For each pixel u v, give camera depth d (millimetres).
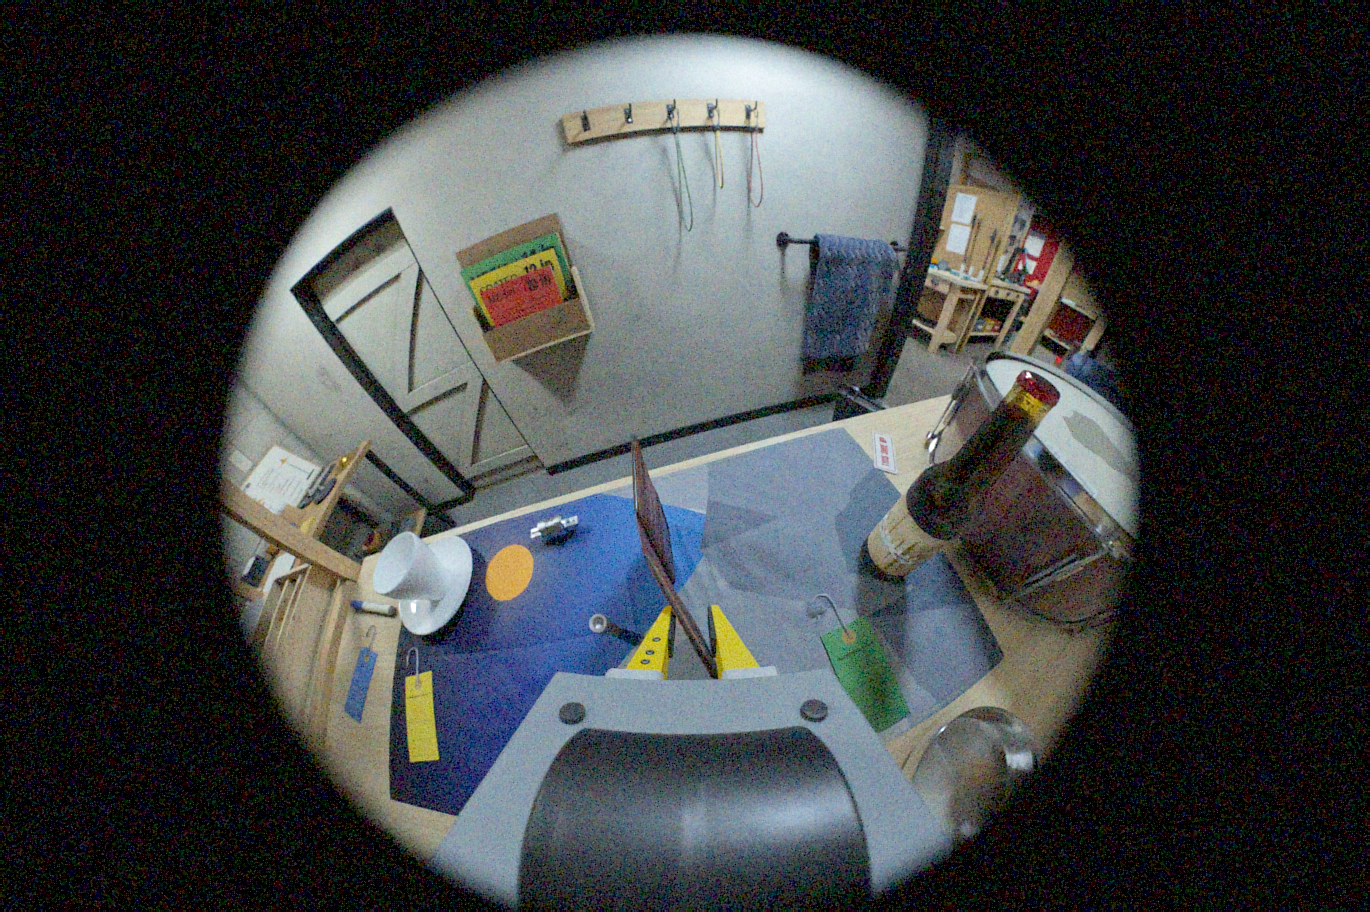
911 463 333
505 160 473
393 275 633
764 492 339
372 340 776
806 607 245
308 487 767
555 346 1056
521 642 257
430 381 1039
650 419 1503
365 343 768
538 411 1274
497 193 547
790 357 1383
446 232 577
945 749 127
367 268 568
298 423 753
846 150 578
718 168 633
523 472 1677
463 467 1469
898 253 949
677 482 367
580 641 254
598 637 256
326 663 221
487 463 1505
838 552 276
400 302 721
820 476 342
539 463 1650
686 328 1147
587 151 527
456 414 1220
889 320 1276
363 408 896
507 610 281
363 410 902
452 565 319
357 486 1180
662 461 1558
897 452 349
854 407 1091
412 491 1174
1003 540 185
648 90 396
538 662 242
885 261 868
